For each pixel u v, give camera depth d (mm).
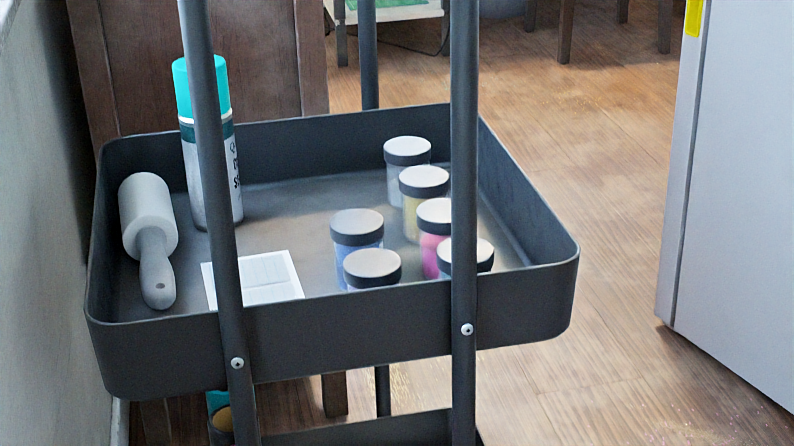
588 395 1606
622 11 3226
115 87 1280
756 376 1577
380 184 1140
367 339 828
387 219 1067
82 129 1549
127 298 945
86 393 1249
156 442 1525
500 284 829
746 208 1508
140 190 1025
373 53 1108
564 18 2870
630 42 3091
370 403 1603
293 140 1127
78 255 1331
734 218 1535
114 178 1089
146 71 1279
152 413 1500
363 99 1134
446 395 1616
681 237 1662
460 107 728
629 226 2088
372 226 917
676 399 1592
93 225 911
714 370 1654
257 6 1272
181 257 1009
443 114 1152
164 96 1299
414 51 3065
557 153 2404
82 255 1370
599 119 2576
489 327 848
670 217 1667
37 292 1006
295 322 804
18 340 887
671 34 3146
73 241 1301
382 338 830
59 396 1057
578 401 1594
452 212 773
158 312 922
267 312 794
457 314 811
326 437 1325
